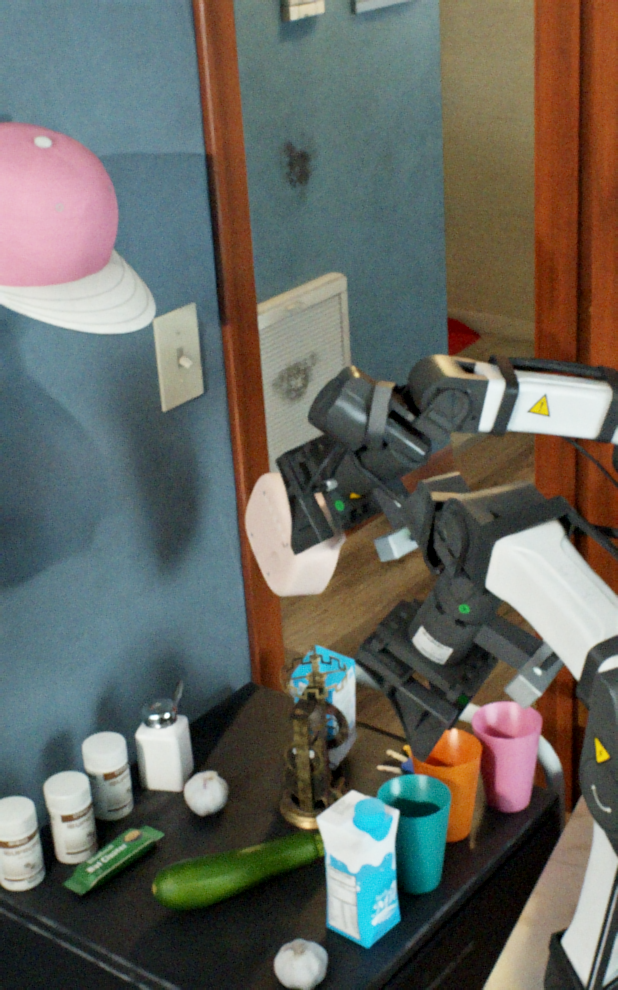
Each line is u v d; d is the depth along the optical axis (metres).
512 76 5.292
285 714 1.931
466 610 1.306
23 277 1.356
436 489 1.331
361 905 1.515
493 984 1.459
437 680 1.340
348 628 3.829
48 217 1.326
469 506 1.237
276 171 3.730
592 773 1.112
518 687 1.288
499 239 5.563
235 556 1.986
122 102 1.663
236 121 1.792
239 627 2.025
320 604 3.951
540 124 2.588
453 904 1.593
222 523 1.951
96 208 1.351
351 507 1.624
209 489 1.916
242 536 1.978
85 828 1.675
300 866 1.647
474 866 1.638
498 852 1.658
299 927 1.569
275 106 3.677
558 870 1.603
